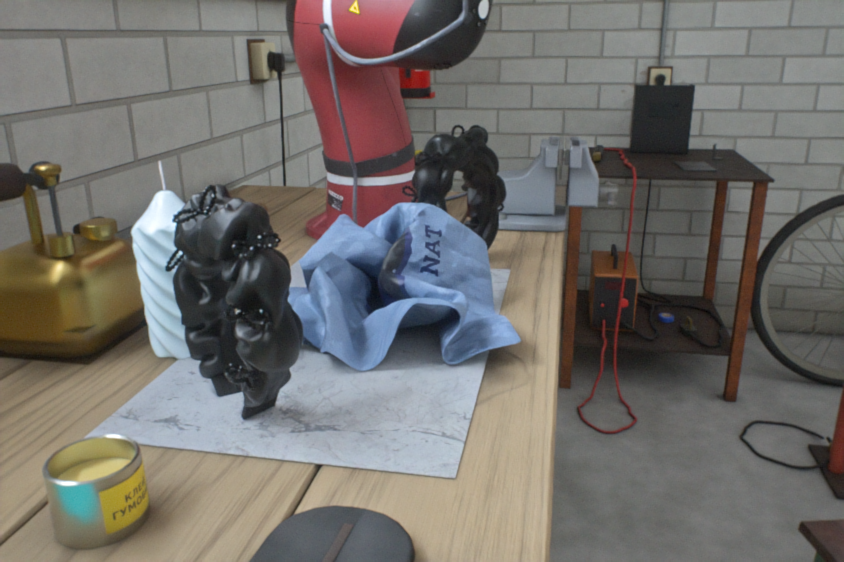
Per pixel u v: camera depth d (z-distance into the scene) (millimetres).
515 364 667
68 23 978
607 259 2650
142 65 1152
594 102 2819
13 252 681
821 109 2666
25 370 668
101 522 430
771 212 2817
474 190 968
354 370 656
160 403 601
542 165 1121
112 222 722
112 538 436
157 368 668
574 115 2850
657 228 2925
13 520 460
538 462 514
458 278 773
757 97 2696
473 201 955
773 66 2652
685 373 2607
